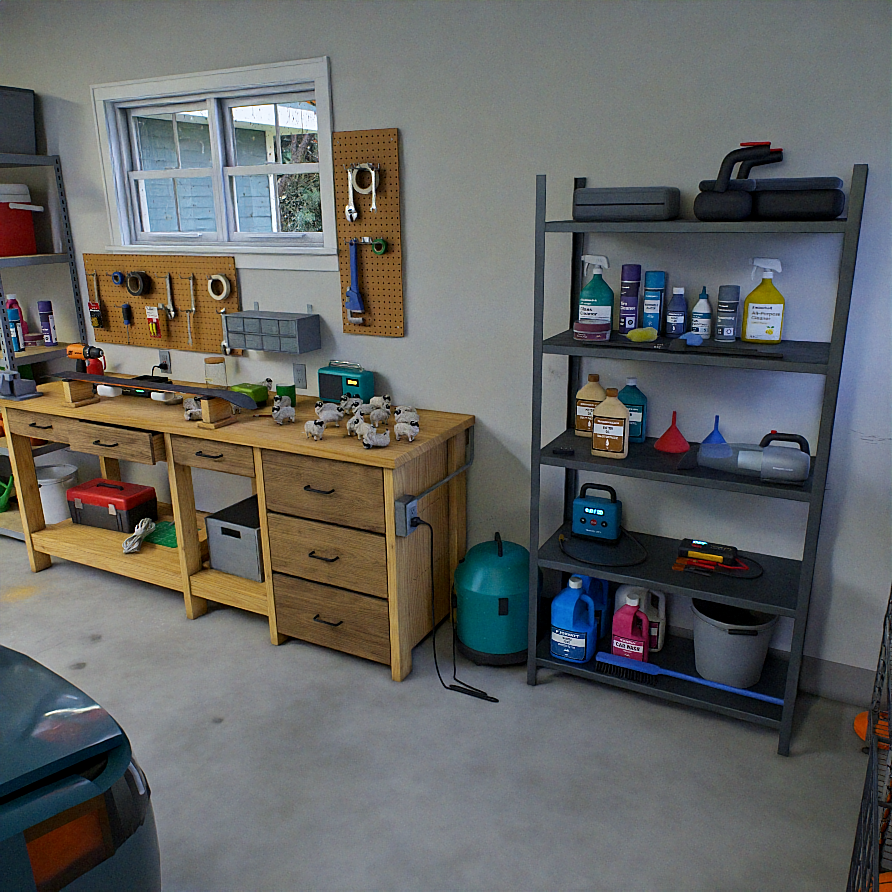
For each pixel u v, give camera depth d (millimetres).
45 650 3183
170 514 4024
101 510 3813
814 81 2323
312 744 2601
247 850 2176
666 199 2318
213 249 3507
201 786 2420
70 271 3988
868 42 2237
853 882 1783
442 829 2239
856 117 2298
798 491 2278
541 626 3286
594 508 2841
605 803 2326
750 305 2458
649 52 2508
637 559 2726
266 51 3160
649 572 2629
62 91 3736
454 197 2952
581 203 2416
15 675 1524
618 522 2839
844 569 2657
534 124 2740
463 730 2659
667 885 2044
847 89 2290
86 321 4094
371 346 3307
